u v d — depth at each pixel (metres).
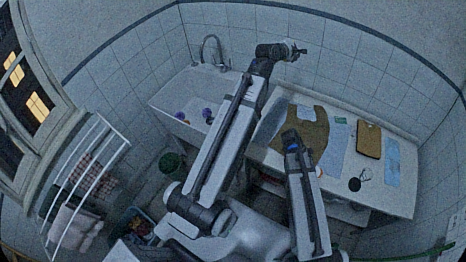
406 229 0.552
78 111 0.803
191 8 1.127
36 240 0.389
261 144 0.968
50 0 0.337
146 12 0.959
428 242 0.263
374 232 0.943
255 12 0.939
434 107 0.558
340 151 0.877
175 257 0.404
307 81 1.113
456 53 0.244
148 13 0.977
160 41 1.181
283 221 1.415
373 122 0.956
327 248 0.300
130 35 0.942
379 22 0.561
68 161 0.709
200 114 1.550
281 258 0.418
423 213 0.459
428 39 0.387
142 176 1.498
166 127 1.440
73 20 0.547
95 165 0.801
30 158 0.516
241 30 1.090
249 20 1.001
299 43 0.946
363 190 0.716
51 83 0.593
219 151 0.418
